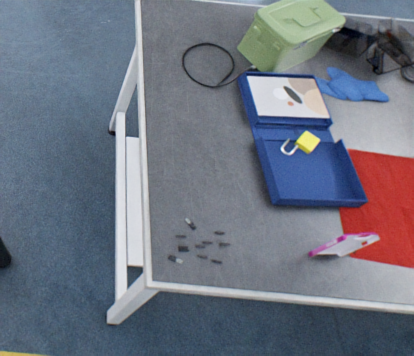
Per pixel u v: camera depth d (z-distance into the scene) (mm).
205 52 1393
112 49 2475
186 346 1643
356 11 2780
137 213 1716
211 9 1510
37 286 1733
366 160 1197
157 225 1060
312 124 1233
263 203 1109
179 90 1300
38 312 1680
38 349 1609
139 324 1676
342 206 1111
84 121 2188
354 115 1284
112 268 1789
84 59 2421
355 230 1081
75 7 2652
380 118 1284
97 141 2127
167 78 1323
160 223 1063
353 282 1009
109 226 1889
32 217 1892
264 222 1080
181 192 1113
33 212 1905
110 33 2545
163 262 1010
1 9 2606
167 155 1172
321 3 1325
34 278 1750
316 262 1031
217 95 1297
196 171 1149
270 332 1687
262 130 1227
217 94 1300
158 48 1391
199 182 1132
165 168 1149
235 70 1357
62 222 1887
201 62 1368
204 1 1531
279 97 1261
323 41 1342
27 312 1678
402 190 1152
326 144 1212
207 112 1260
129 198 1750
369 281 1013
